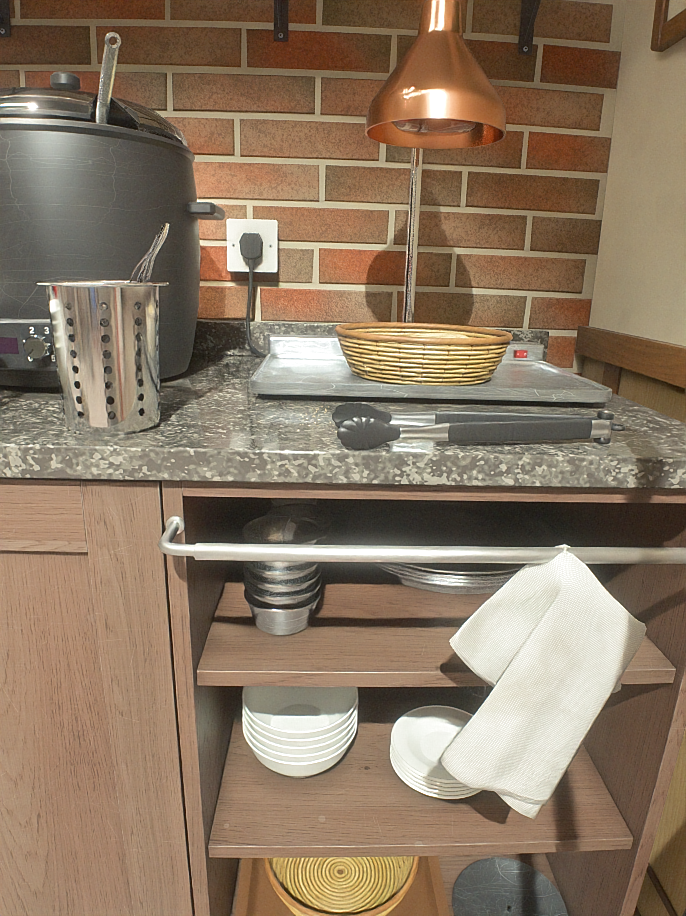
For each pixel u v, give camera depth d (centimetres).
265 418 63.0
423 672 61.8
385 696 94.0
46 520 54.2
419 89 66.7
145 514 54.4
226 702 81.7
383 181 105.0
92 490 53.6
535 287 111.2
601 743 79.5
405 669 62.1
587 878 81.6
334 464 52.4
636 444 57.6
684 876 77.5
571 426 55.8
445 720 83.5
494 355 75.7
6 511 53.9
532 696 50.1
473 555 50.0
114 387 53.1
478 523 95.5
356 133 102.6
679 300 83.8
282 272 108.8
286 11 96.2
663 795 66.5
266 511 102.3
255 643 65.7
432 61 67.6
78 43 96.8
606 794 76.2
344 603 74.4
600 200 107.4
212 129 101.5
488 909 87.6
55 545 55.0
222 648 64.6
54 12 95.3
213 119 101.1
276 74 99.7
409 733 80.8
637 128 95.2
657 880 83.5
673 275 85.3
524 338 110.2
